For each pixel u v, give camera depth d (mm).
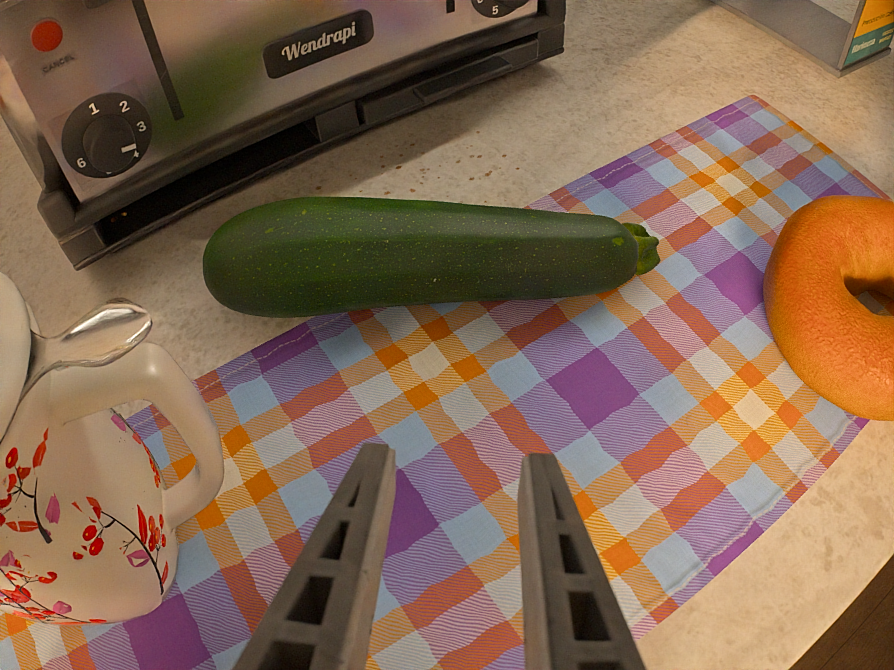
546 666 61
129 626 211
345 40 306
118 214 317
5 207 358
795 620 201
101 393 146
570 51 414
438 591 218
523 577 84
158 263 318
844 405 237
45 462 142
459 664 202
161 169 295
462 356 275
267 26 278
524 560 85
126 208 320
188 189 324
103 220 316
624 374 266
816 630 198
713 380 261
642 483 237
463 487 241
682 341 274
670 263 299
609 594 70
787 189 328
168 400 154
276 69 296
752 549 219
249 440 256
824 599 204
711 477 237
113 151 260
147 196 324
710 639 201
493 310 288
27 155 254
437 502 238
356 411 262
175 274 312
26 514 138
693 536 223
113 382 146
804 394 254
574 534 81
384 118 351
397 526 233
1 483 126
